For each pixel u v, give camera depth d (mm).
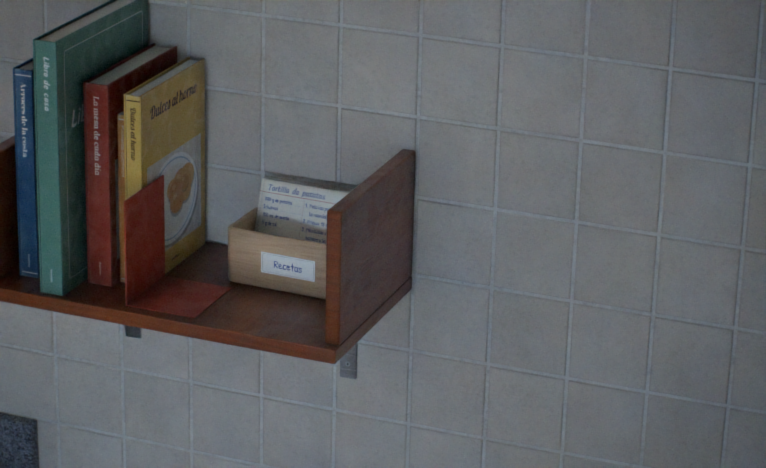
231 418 2848
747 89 2447
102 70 2603
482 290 2652
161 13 2693
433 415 2734
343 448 2799
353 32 2606
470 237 2636
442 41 2567
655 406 2616
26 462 2972
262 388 2817
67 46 2512
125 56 2653
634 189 2537
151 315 2547
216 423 2859
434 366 2711
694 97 2474
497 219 2615
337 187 2683
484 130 2584
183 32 2690
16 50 2789
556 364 2647
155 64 2644
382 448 2777
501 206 2607
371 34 2598
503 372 2678
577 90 2524
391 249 2593
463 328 2679
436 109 2598
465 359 2694
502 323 2657
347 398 2772
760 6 2411
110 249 2608
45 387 2944
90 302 2579
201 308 2566
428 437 2747
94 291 2610
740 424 2582
